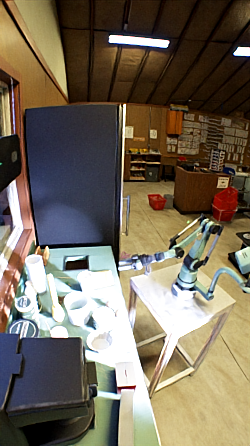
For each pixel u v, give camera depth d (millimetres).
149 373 1517
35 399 390
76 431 530
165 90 5060
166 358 1003
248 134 6616
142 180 6603
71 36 3175
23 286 1169
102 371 753
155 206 4532
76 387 423
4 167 894
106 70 4177
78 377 447
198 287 1042
